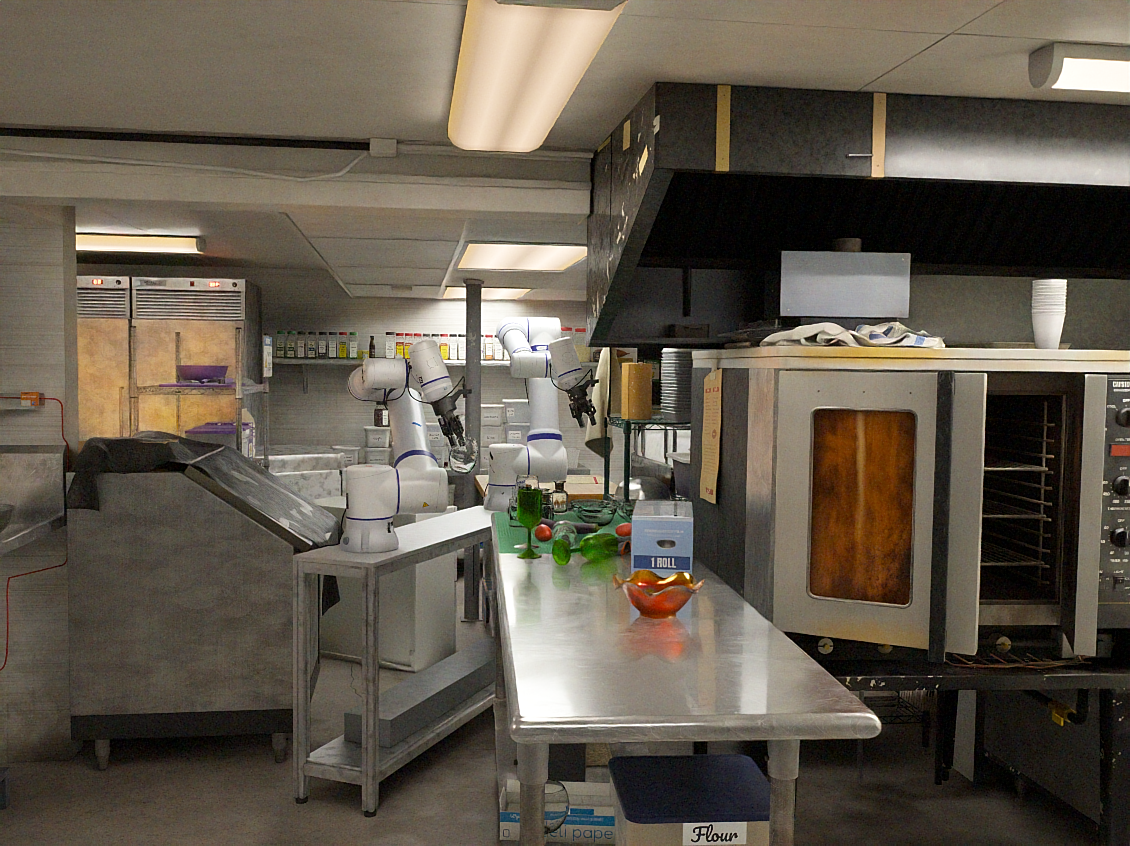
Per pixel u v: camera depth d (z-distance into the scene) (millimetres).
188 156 3157
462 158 3270
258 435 7339
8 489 3745
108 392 6617
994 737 3559
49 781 3681
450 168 3267
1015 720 3437
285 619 3791
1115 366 2655
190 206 3268
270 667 3793
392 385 3513
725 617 2409
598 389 4657
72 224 3877
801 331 2700
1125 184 2657
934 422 2443
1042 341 2692
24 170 3095
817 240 3470
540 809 1721
